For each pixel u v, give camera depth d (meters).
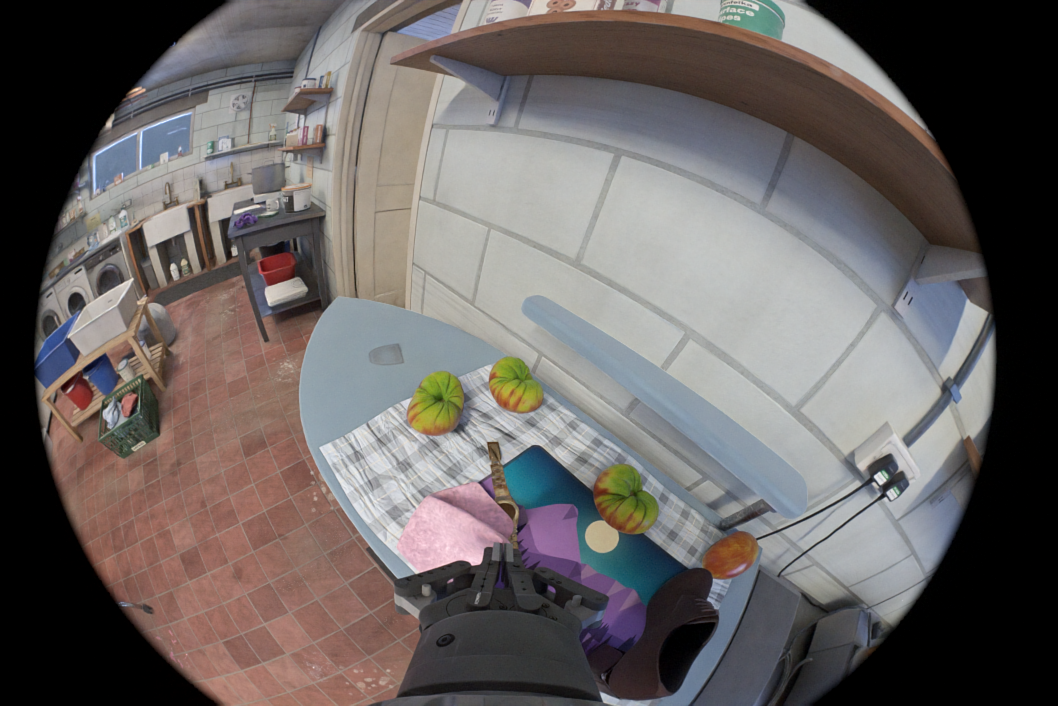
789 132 0.156
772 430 0.339
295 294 1.561
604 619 0.226
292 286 1.596
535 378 0.539
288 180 2.019
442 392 0.392
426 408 0.351
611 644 0.196
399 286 1.902
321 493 0.979
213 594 0.381
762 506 0.286
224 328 1.472
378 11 0.391
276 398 1.250
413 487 0.328
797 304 0.263
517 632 0.069
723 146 0.241
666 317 0.416
